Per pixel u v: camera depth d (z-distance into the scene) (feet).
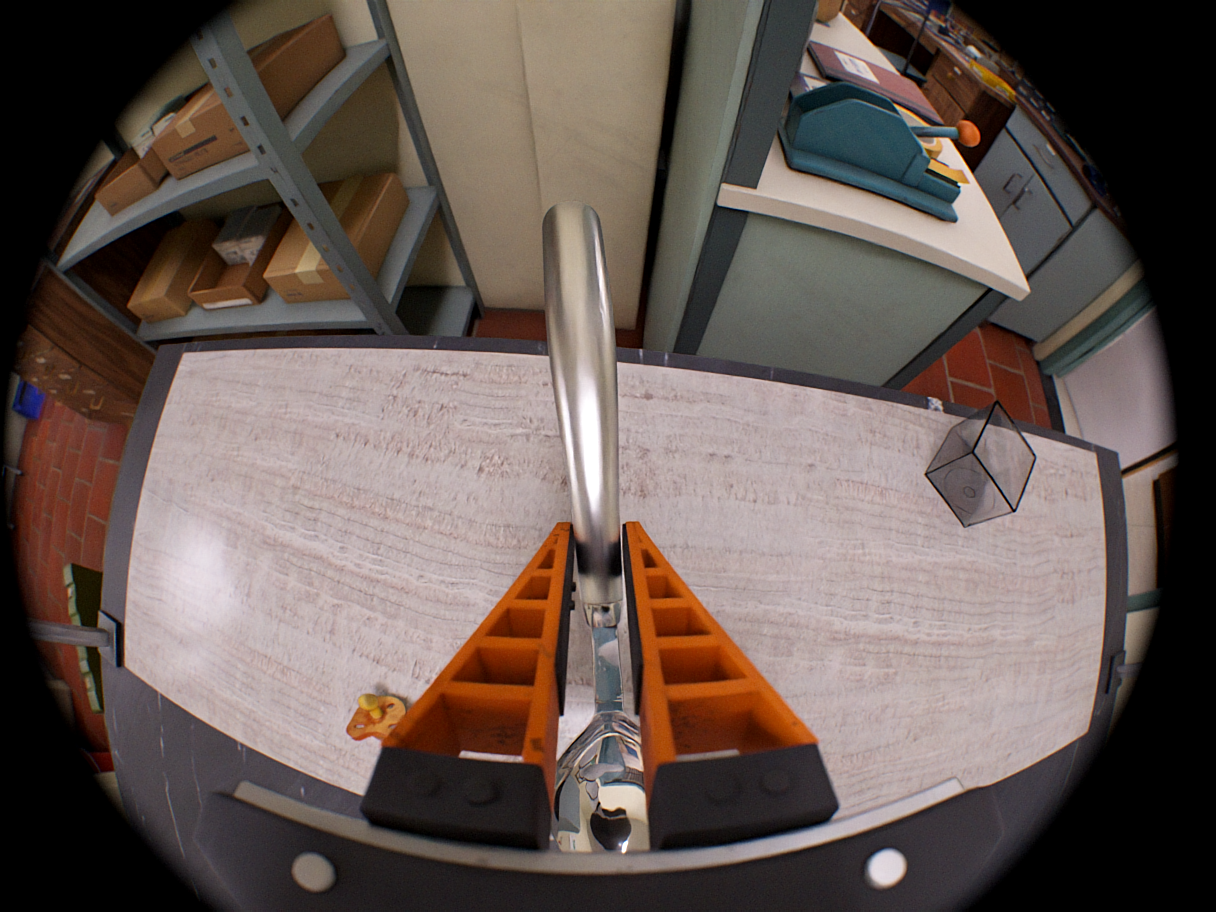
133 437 1.305
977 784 0.897
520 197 2.903
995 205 3.481
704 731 0.239
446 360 1.336
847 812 0.932
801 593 1.133
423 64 1.793
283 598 1.132
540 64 1.734
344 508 1.210
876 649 1.077
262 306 2.504
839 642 1.089
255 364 1.359
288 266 2.187
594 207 2.782
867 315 1.431
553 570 0.362
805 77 1.186
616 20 1.446
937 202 0.992
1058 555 1.115
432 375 1.323
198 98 1.041
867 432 1.261
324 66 1.384
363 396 1.308
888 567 1.143
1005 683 1.001
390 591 1.145
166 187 1.289
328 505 1.212
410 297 3.949
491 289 4.037
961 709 0.995
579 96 1.932
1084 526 1.139
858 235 1.052
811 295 1.407
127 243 2.211
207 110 0.962
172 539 1.175
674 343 1.852
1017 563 1.121
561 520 1.199
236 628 1.099
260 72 1.023
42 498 3.798
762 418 1.274
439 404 1.295
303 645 1.094
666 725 0.207
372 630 1.114
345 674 1.075
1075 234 2.263
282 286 2.297
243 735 0.996
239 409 1.310
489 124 2.271
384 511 1.207
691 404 1.287
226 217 2.830
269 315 2.477
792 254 1.239
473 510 1.208
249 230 2.381
